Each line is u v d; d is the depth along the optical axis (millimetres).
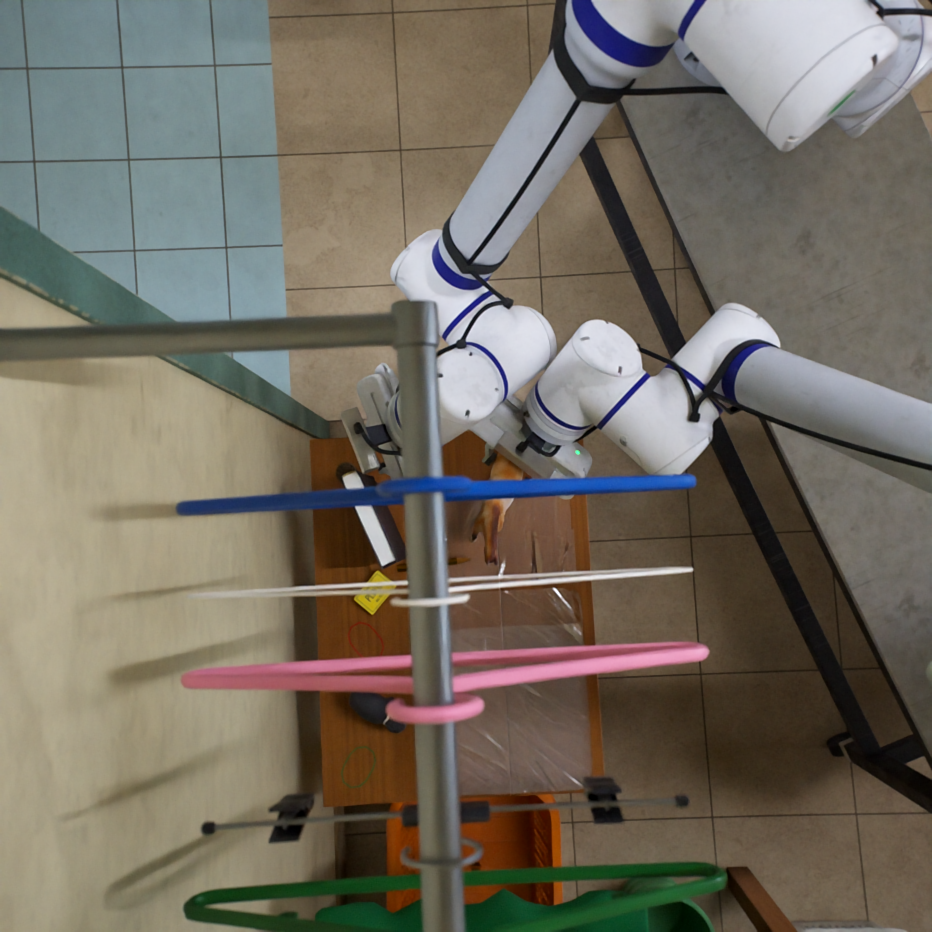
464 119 2217
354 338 594
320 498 716
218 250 2205
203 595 765
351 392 2189
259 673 795
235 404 1373
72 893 795
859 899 2134
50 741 761
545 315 2196
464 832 2139
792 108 869
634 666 739
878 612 1580
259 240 2206
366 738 1609
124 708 910
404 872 2006
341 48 2225
